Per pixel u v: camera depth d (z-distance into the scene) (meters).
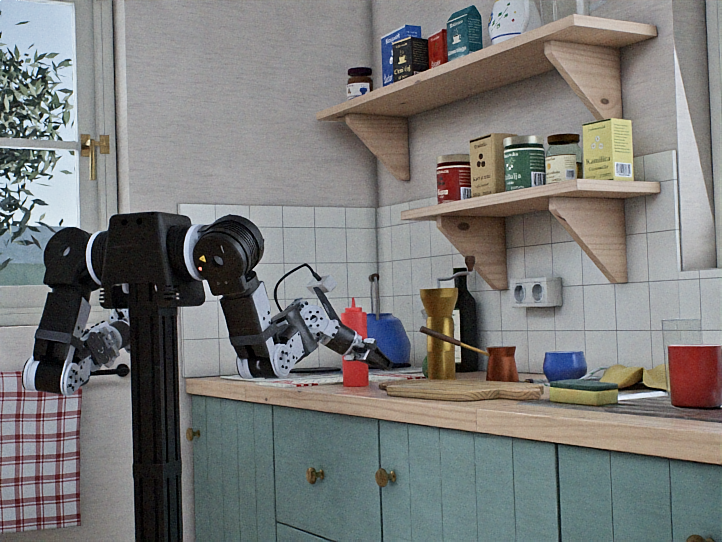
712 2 2.193
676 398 1.635
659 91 2.200
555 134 2.247
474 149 2.508
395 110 2.918
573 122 2.428
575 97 2.421
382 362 2.165
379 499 2.005
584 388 1.713
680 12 2.178
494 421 1.672
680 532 1.361
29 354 2.659
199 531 2.798
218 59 2.944
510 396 1.846
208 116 2.922
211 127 2.925
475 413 1.716
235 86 2.965
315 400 2.193
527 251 2.558
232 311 1.870
